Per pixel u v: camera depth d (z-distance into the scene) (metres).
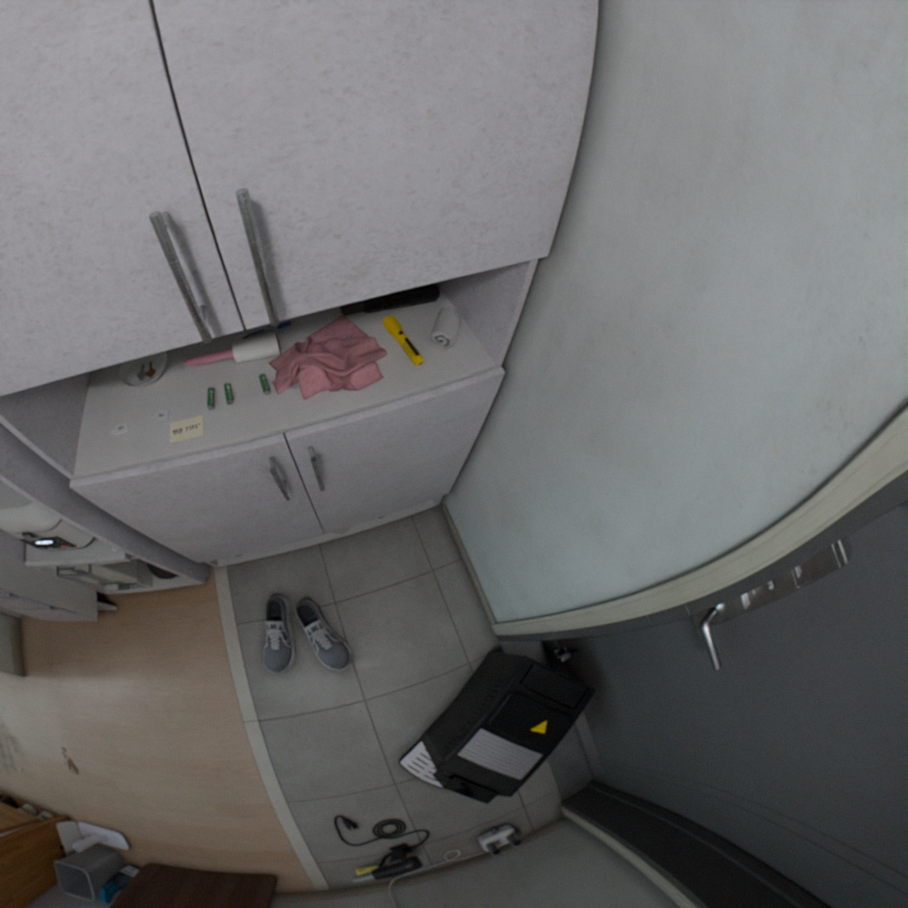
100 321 0.408
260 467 0.753
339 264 0.452
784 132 0.124
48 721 0.706
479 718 0.620
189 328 0.456
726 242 0.246
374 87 0.315
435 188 0.411
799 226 0.144
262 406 0.746
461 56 0.306
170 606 1.209
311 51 0.278
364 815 0.553
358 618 1.164
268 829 0.491
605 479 0.506
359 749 0.794
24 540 0.726
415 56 0.300
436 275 0.508
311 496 0.938
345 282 0.474
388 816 0.539
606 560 0.503
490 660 0.920
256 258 0.365
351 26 0.269
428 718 0.858
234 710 0.916
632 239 0.381
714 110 0.203
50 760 0.525
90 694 0.879
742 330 0.244
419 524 1.403
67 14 0.190
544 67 0.325
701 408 0.313
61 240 0.327
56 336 0.401
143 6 0.212
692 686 0.272
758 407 0.225
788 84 0.091
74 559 0.818
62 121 0.253
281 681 1.005
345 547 1.367
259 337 0.813
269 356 0.823
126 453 0.684
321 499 0.972
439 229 0.454
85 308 0.390
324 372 0.758
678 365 0.345
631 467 0.445
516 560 0.861
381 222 0.426
